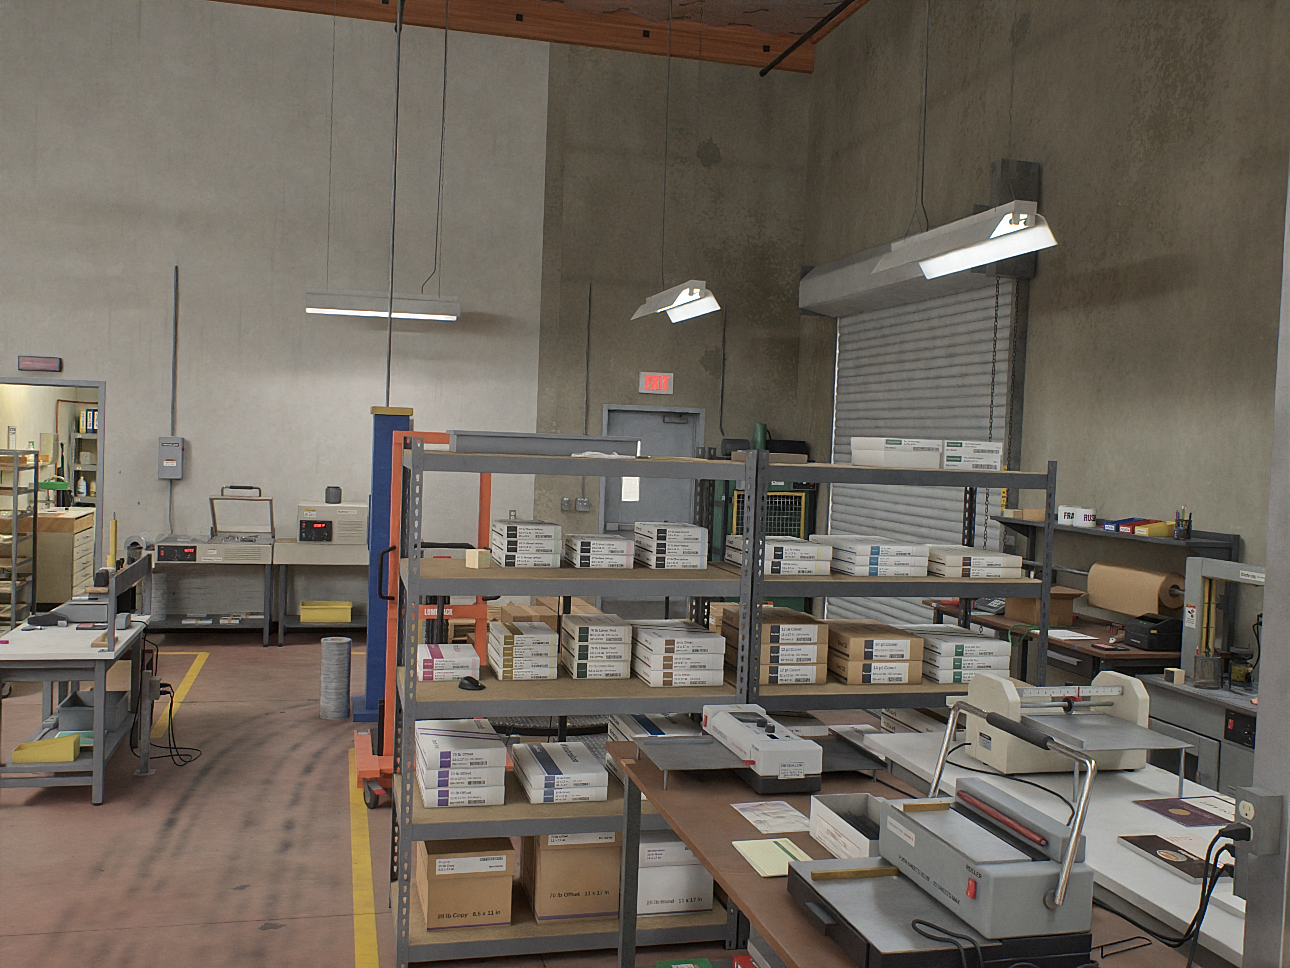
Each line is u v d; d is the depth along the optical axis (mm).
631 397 11177
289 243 10352
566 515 11075
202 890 4632
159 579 9748
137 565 6265
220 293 10231
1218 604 5846
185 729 7054
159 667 8804
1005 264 7536
